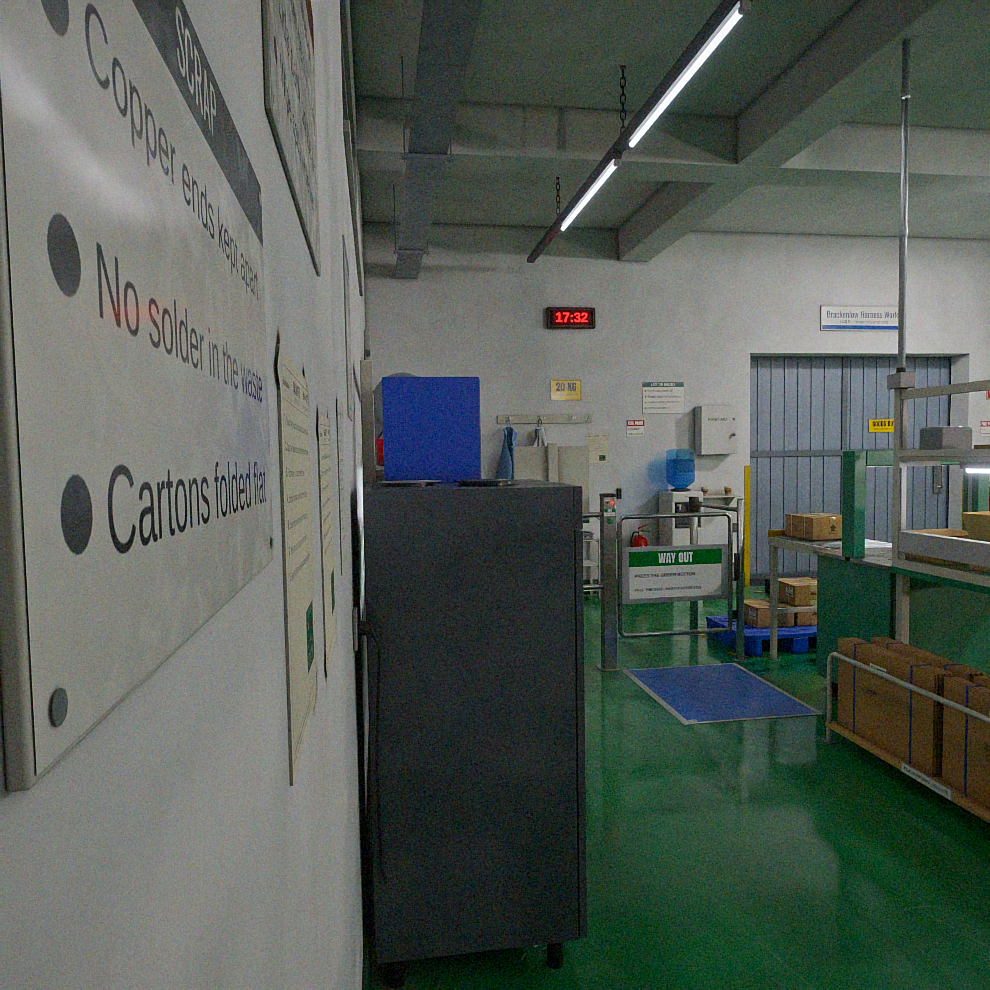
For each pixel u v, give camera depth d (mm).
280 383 485
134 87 190
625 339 6971
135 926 187
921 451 3214
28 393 127
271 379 462
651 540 7121
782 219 6707
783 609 4727
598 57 3904
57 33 143
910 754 2920
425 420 2167
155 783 206
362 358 4411
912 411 7769
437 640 1806
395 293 6631
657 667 4615
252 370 362
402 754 1809
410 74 4043
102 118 166
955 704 2634
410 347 6678
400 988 1870
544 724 1858
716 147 4621
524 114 4433
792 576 7654
